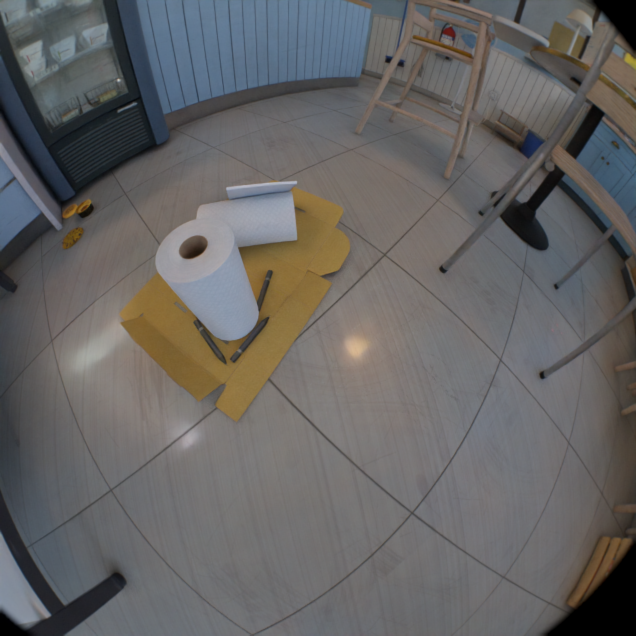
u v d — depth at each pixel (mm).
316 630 167
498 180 960
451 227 696
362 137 1013
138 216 697
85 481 308
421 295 557
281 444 394
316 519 318
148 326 488
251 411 424
